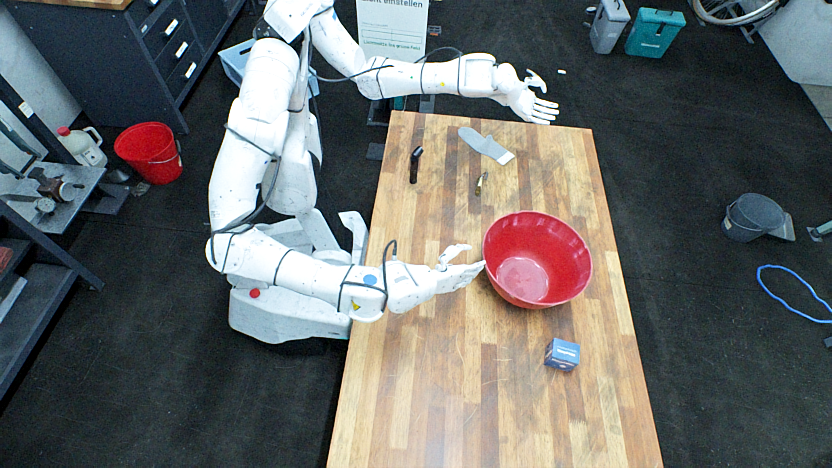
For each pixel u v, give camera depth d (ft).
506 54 10.797
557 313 3.811
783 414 6.037
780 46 11.056
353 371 3.451
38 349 6.150
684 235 7.766
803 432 5.909
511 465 3.110
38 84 7.984
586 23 11.706
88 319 6.433
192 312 6.560
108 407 5.747
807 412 6.065
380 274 2.852
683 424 5.908
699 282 7.214
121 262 7.004
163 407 5.774
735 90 10.311
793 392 6.219
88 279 6.401
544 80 10.243
